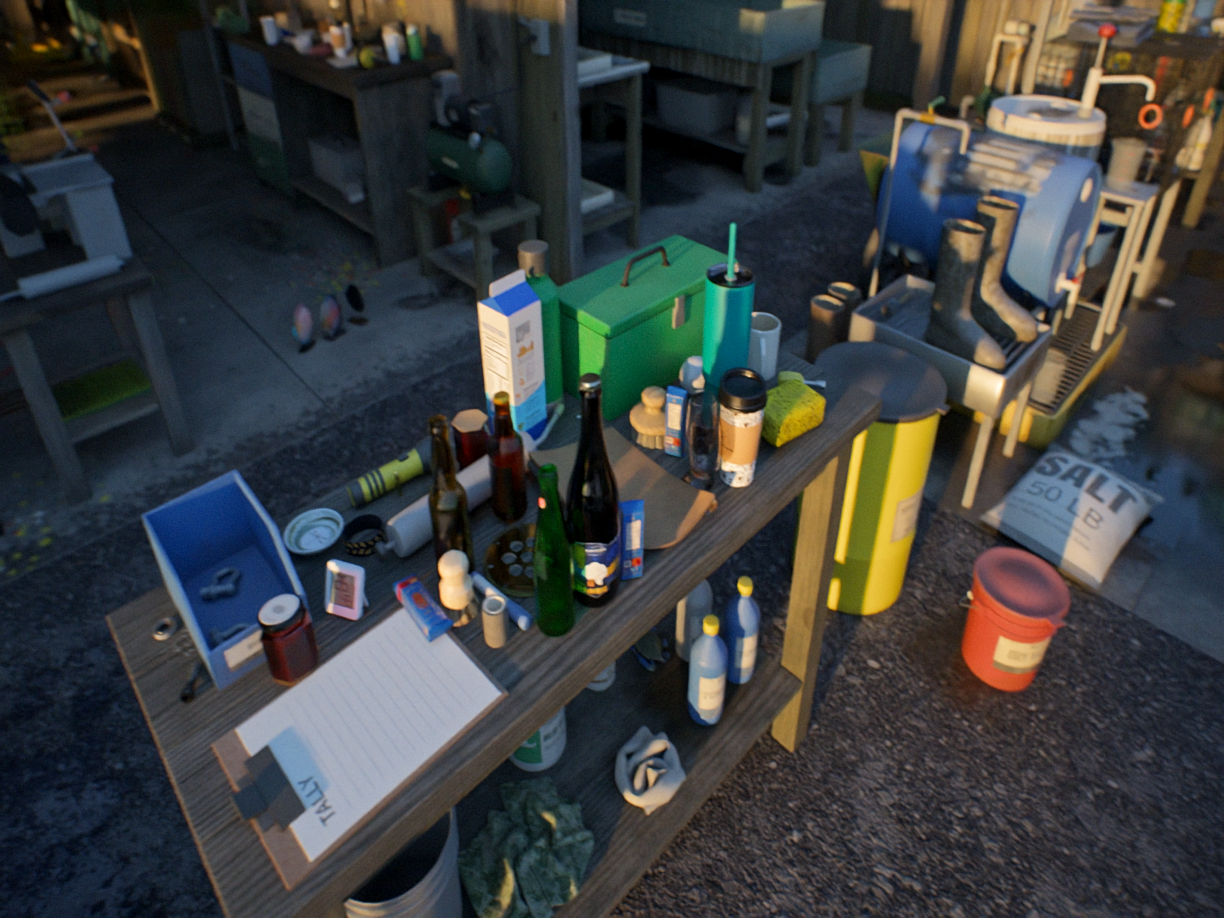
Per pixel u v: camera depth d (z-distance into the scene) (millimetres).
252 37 4757
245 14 5192
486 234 3679
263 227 4855
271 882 808
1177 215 4901
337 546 1211
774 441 1396
